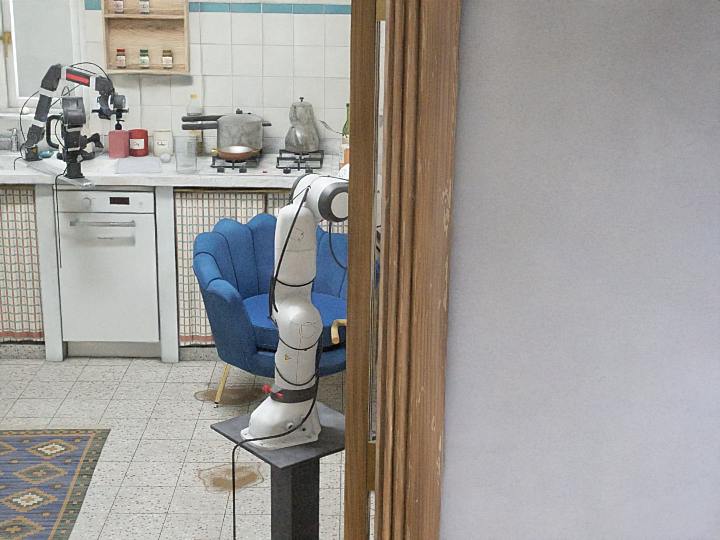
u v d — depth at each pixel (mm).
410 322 1577
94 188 5003
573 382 1619
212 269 4354
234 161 5121
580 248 1564
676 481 1664
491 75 1496
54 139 5510
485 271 1571
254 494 4008
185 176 4981
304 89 5474
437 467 1630
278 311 2958
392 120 1511
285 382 2996
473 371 1613
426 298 1559
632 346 1605
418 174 1512
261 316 4428
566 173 1534
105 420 4605
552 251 1564
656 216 1552
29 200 5052
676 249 1565
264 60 5433
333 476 4153
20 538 3679
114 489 4027
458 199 1542
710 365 1614
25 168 5106
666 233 1559
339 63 5441
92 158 5330
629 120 1515
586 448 1648
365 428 1884
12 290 5161
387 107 1507
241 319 4260
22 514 3833
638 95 1505
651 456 1653
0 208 5063
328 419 3155
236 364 4420
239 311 4245
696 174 1536
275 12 5371
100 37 5395
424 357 1583
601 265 1571
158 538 3704
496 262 1568
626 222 1554
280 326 2928
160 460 4258
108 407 4734
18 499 3935
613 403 1629
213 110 5497
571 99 1506
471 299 1583
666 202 1547
